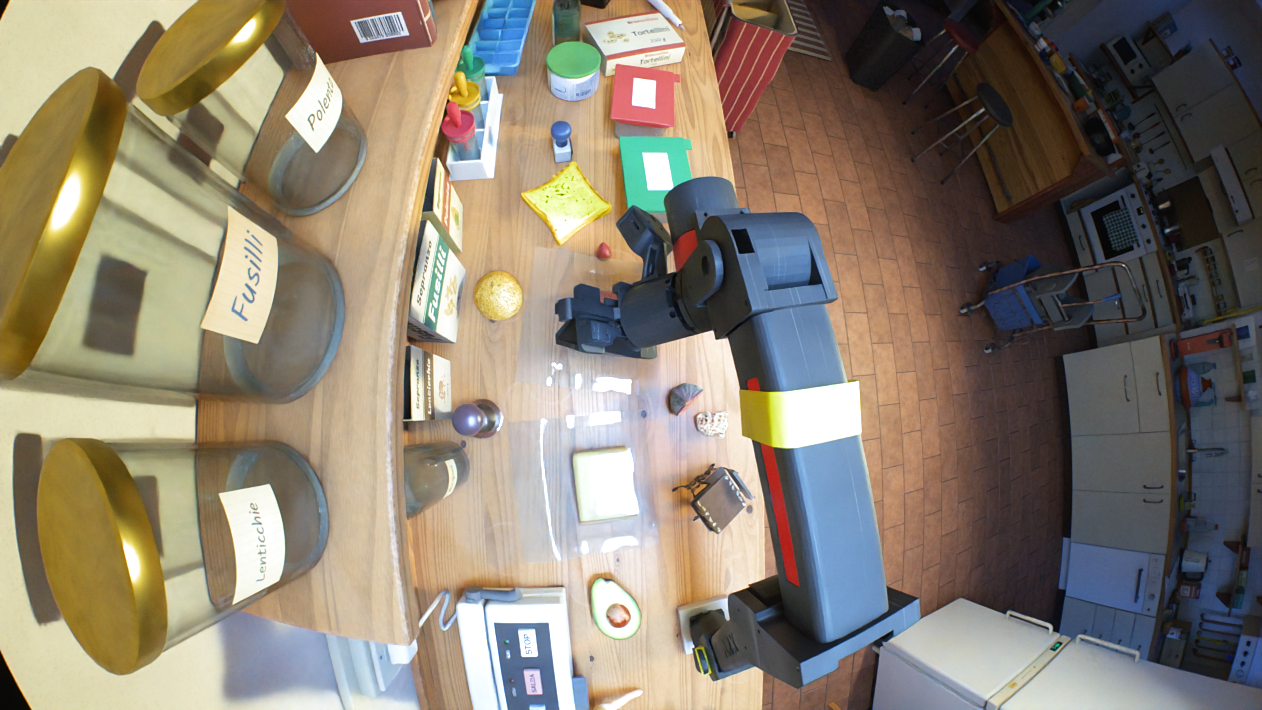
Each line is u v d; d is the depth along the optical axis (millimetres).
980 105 2040
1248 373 666
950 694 878
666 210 311
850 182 1872
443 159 589
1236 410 759
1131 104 1632
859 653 1373
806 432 184
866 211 1851
